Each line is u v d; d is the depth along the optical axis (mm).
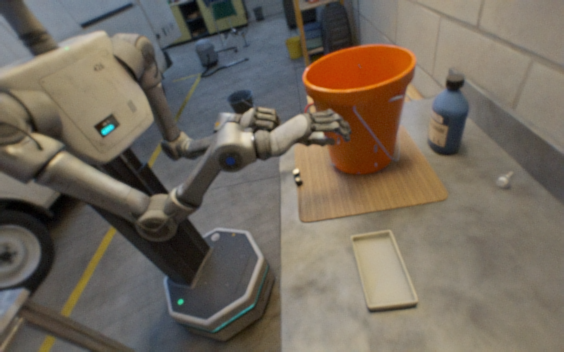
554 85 552
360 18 2020
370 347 459
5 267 1804
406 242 583
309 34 3202
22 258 1901
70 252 2171
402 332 464
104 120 733
